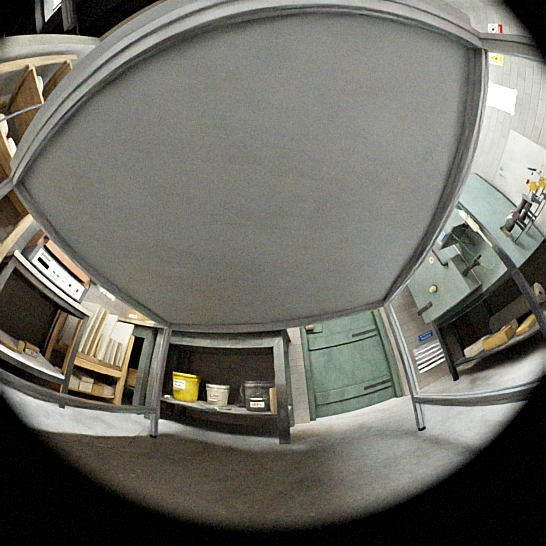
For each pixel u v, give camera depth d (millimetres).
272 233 455
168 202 380
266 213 412
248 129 290
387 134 291
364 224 450
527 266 426
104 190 342
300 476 196
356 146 311
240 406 977
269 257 519
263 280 605
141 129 268
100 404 282
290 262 540
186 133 285
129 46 147
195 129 282
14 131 405
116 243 469
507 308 463
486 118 696
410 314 1404
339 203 401
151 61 192
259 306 764
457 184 322
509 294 573
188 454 315
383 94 241
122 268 566
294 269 567
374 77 223
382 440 309
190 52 195
